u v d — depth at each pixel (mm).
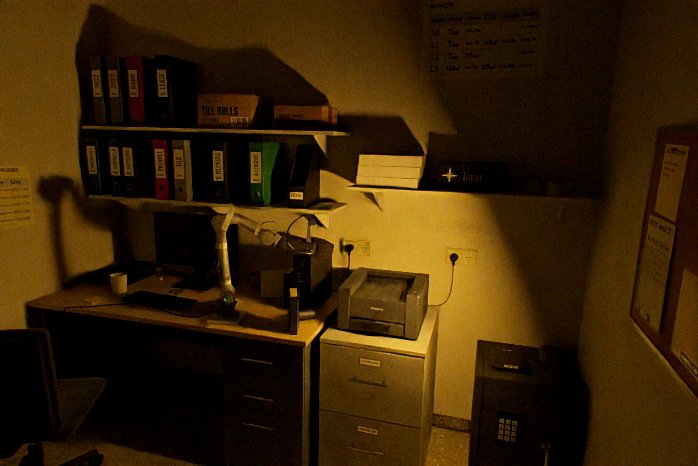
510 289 2415
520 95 2232
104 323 2849
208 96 2386
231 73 2624
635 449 1477
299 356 2044
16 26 2270
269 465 2200
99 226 2836
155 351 3152
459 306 2507
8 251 2312
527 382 2068
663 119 1461
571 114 2187
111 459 2361
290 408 2108
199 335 2949
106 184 2688
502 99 2257
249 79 2600
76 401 2031
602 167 2161
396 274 2363
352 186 2290
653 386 1370
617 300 1771
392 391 2037
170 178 2533
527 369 2146
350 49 2414
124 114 2571
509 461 2159
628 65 1892
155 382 3082
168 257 2715
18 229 2351
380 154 2273
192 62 2631
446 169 2196
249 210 2754
